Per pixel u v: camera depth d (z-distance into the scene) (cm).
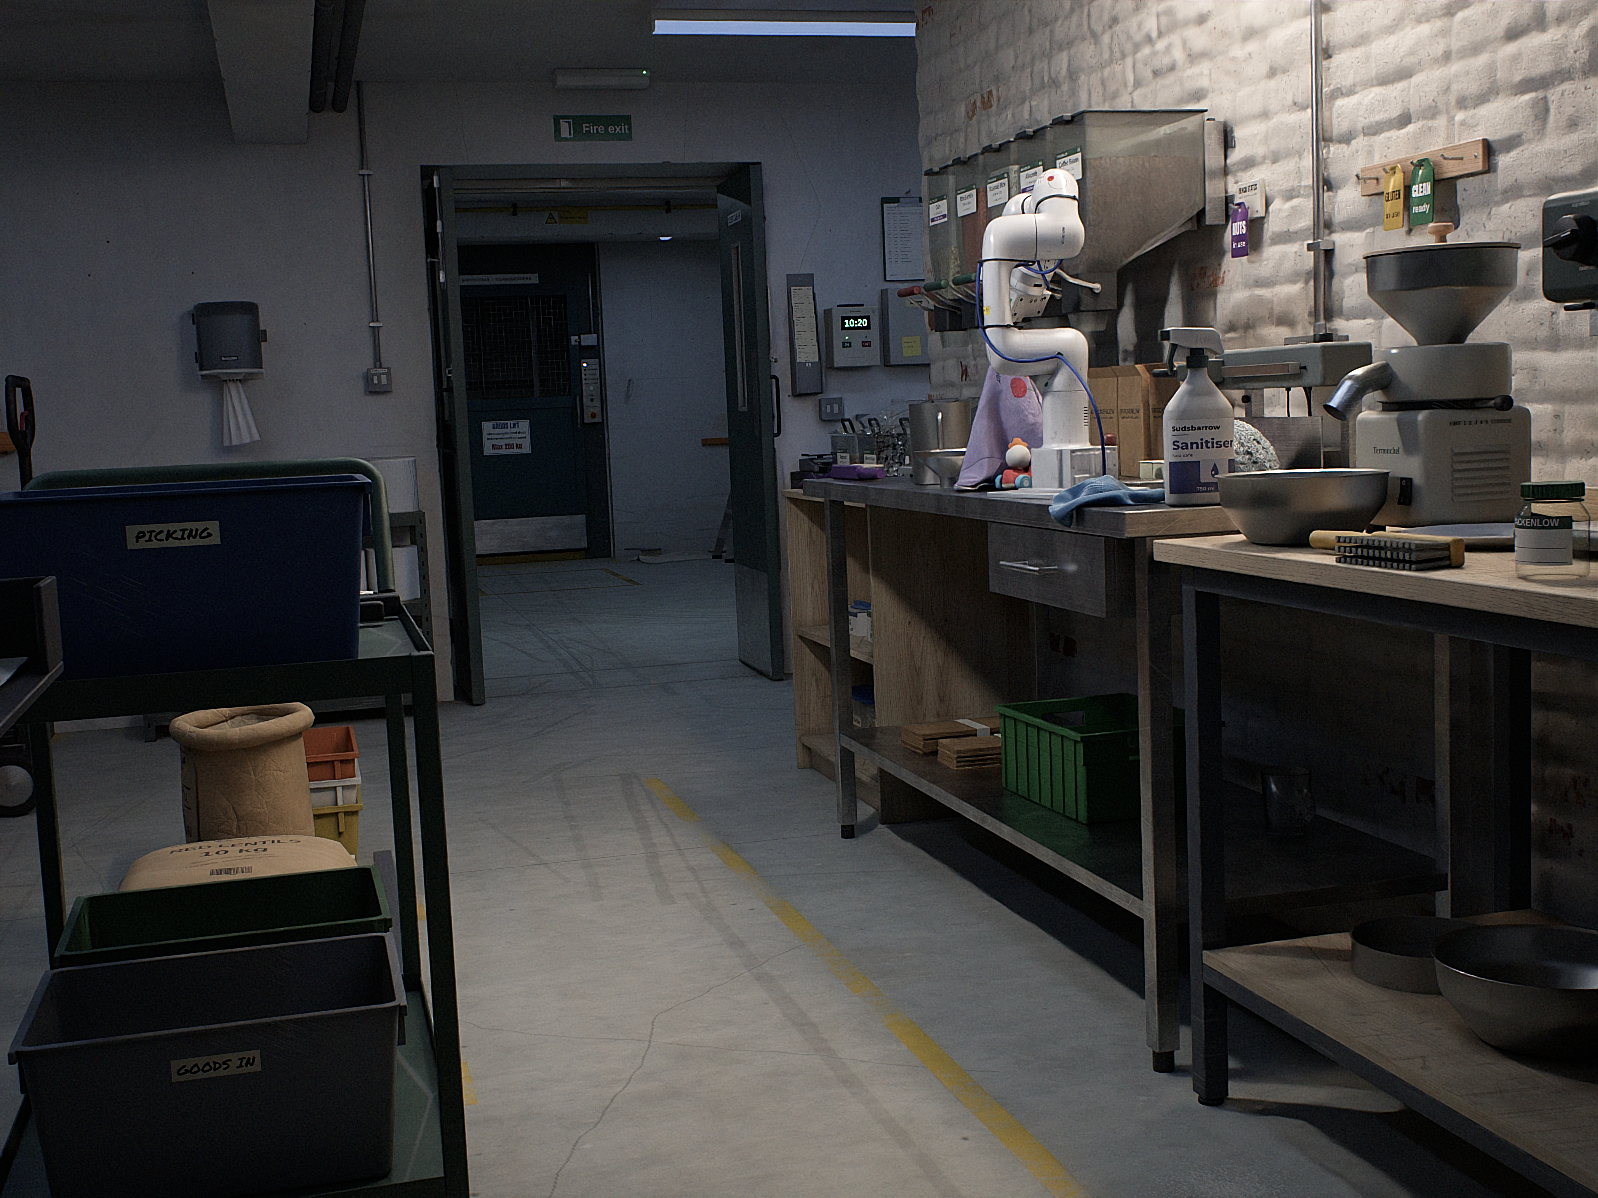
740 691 695.3
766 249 719.5
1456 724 295.4
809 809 487.2
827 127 721.2
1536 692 286.2
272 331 674.7
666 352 1363.6
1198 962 272.2
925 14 528.4
